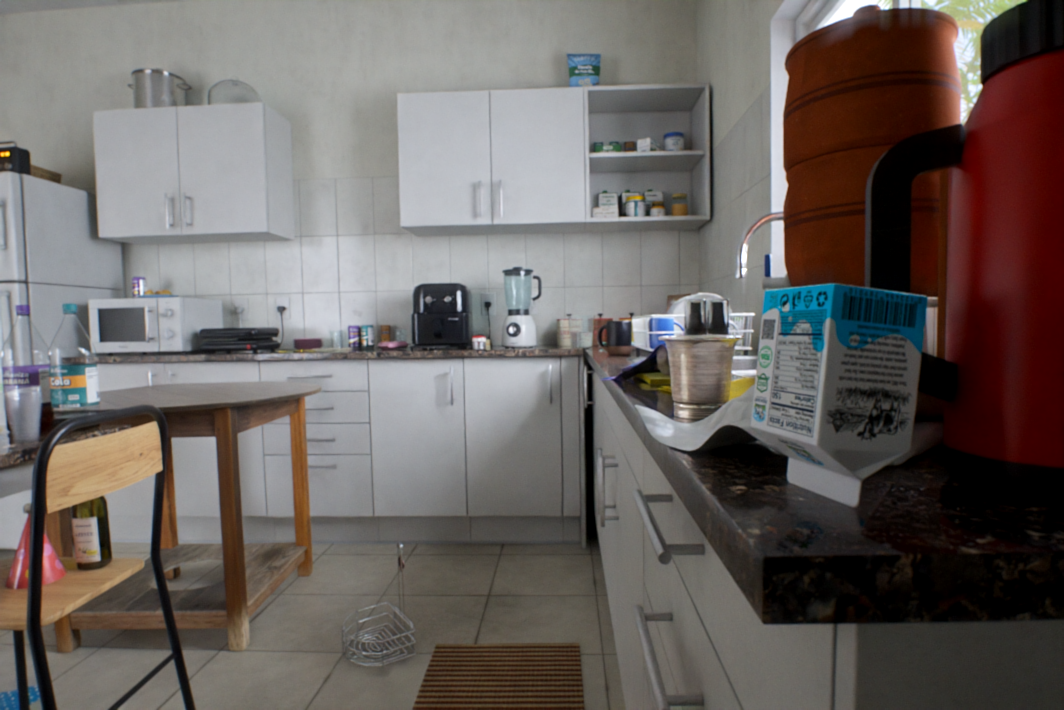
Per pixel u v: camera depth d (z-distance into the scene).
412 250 3.143
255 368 2.674
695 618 0.571
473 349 2.676
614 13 3.027
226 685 1.659
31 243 2.608
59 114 3.168
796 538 0.269
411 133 2.777
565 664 1.750
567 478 2.652
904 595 0.248
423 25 3.066
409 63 3.081
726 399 0.616
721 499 0.332
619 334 1.919
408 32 3.071
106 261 3.057
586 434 3.171
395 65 3.085
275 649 1.851
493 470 2.663
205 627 1.840
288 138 3.092
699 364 0.602
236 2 3.094
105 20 3.126
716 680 0.491
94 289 2.974
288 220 3.086
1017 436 0.309
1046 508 0.301
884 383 0.308
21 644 1.457
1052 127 0.291
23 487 1.346
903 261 0.346
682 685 0.640
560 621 2.009
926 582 0.247
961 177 0.336
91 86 3.151
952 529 0.275
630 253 3.102
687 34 3.020
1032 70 0.306
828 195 0.894
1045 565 0.245
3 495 1.295
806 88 0.917
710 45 2.751
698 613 0.565
